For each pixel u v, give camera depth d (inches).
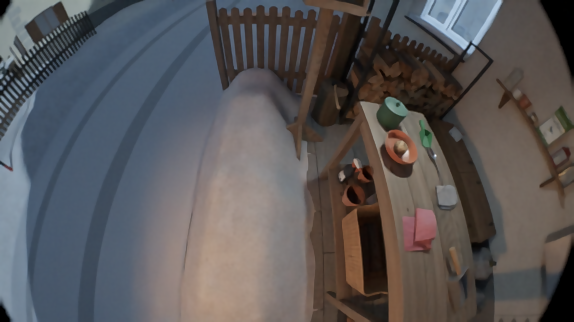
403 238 15.98
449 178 20.36
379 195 22.53
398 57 42.28
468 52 38.58
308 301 35.63
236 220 36.32
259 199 39.73
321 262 41.21
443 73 42.48
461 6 32.82
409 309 11.67
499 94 26.57
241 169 42.51
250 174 41.64
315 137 58.88
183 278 34.06
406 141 21.83
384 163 21.07
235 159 44.14
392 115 22.43
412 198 18.66
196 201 44.65
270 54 54.60
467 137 43.41
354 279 27.81
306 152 58.59
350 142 34.49
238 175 40.92
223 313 27.07
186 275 34.11
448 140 43.98
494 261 21.74
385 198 19.54
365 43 46.81
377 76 44.22
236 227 35.45
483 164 35.90
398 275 14.29
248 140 46.15
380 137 23.39
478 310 19.18
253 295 28.88
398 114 21.78
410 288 12.93
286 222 41.17
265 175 42.82
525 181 18.31
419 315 11.06
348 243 33.25
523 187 18.88
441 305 11.11
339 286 31.17
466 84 40.69
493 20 20.58
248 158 44.56
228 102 53.29
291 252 38.71
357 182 44.35
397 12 72.67
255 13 41.95
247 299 28.39
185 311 29.52
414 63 40.71
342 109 71.20
